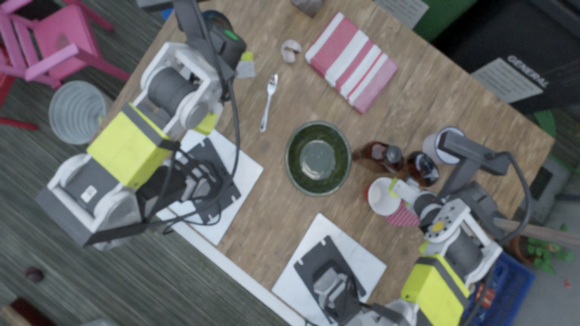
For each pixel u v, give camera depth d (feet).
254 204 2.331
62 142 5.253
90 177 1.030
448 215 1.314
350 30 2.359
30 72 4.024
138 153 1.057
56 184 1.005
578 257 4.288
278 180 2.341
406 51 2.393
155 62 1.105
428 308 1.064
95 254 5.148
